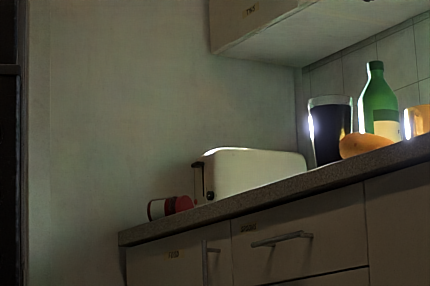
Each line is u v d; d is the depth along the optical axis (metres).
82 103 2.797
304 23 2.747
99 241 2.738
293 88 3.162
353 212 1.942
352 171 1.920
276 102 3.120
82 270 2.696
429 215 1.768
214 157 2.664
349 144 1.996
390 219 1.852
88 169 2.766
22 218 1.544
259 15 2.776
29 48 2.737
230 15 2.901
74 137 2.765
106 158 2.799
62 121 2.757
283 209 2.133
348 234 1.949
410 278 1.793
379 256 1.868
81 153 2.765
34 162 2.677
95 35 2.860
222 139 2.997
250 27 2.809
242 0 2.855
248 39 2.858
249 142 3.041
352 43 2.921
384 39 2.812
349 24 2.765
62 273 2.667
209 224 2.396
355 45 2.917
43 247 2.641
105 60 2.860
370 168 1.877
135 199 2.817
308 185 2.031
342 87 2.952
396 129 2.175
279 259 2.130
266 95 3.107
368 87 2.206
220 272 2.315
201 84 3.000
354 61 2.915
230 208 2.261
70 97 2.783
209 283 2.351
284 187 2.098
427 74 2.656
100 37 2.867
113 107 2.842
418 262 1.780
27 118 2.697
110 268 2.738
